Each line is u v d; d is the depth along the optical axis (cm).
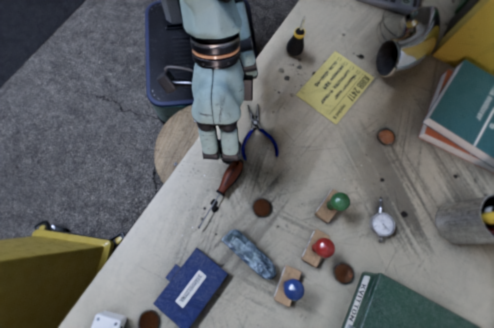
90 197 125.2
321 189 52.3
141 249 48.3
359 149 54.8
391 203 51.9
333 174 53.2
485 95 54.4
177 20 118.2
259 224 50.1
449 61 60.6
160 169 80.1
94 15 154.2
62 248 88.0
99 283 46.5
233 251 46.5
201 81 33.4
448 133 52.7
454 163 54.6
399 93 58.8
